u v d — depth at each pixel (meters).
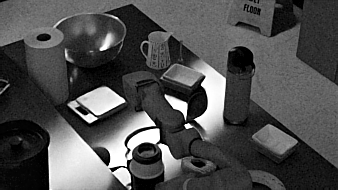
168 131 1.790
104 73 2.509
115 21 2.588
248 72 2.172
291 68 4.130
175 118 1.801
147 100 1.880
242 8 4.415
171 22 4.508
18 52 2.605
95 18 2.620
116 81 2.473
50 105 2.128
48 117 2.083
